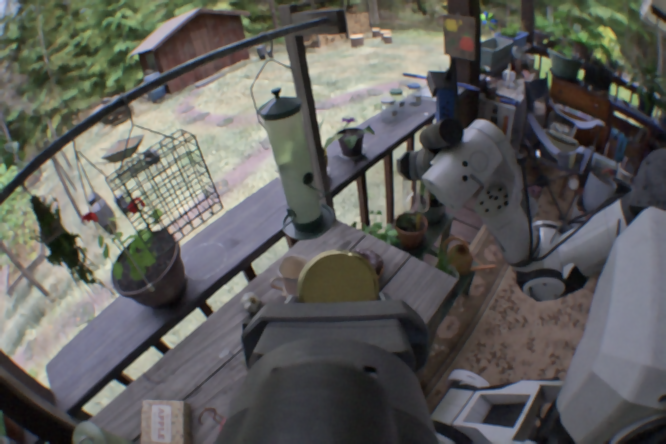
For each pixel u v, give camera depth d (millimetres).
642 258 194
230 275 845
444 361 1314
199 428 513
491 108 1785
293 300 254
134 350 664
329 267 260
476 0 1302
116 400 548
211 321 720
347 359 109
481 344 1337
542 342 1257
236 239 927
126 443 420
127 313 754
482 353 1302
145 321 731
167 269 685
